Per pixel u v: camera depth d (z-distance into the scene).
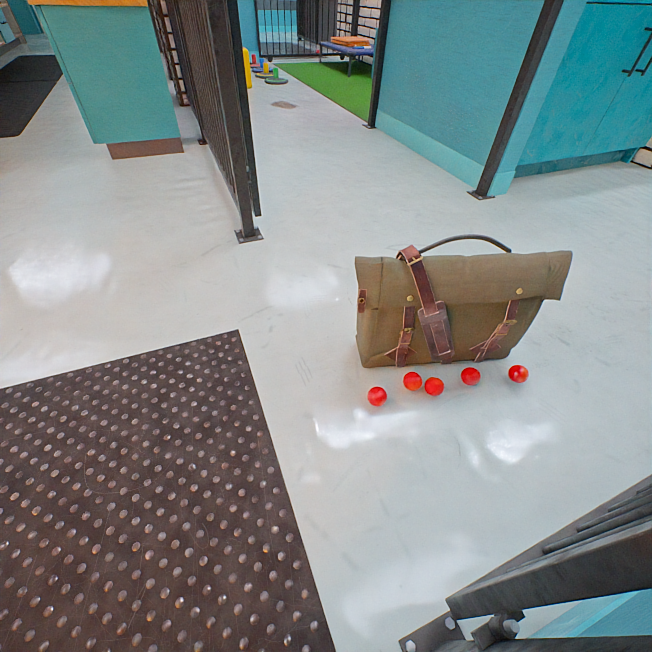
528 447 0.668
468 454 0.655
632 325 0.923
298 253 1.125
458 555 0.537
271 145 1.859
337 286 1.007
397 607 0.490
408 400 0.736
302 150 1.816
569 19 1.067
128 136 1.610
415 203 1.408
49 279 0.994
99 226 1.211
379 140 1.968
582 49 1.225
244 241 1.158
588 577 0.226
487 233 1.250
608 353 0.848
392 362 0.782
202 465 0.623
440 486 0.611
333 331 0.876
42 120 2.064
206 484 0.600
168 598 0.489
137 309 0.915
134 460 0.627
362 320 0.701
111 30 1.353
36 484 0.593
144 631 0.463
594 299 0.997
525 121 1.273
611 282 1.058
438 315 0.656
